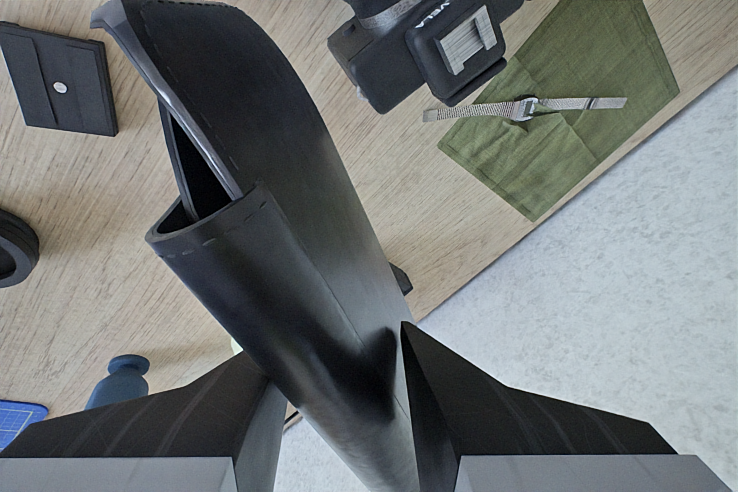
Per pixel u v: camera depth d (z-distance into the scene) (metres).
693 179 0.349
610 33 0.292
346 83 0.266
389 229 0.374
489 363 0.420
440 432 0.063
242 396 0.068
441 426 0.063
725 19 0.311
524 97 0.302
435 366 0.082
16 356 0.359
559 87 0.313
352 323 0.079
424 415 0.077
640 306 0.336
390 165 0.323
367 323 0.089
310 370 0.069
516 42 0.278
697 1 0.294
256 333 0.062
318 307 0.067
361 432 0.082
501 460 0.052
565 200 0.413
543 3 0.264
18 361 0.364
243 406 0.064
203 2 0.072
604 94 0.330
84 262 0.309
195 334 0.404
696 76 0.344
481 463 0.051
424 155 0.325
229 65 0.064
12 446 0.054
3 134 0.233
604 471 0.050
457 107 0.300
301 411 0.079
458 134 0.318
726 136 0.344
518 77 0.297
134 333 0.379
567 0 0.266
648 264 0.346
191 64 0.054
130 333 0.378
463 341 0.458
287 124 0.078
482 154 0.339
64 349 0.369
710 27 0.313
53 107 0.222
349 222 0.099
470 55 0.179
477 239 0.419
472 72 0.188
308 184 0.078
